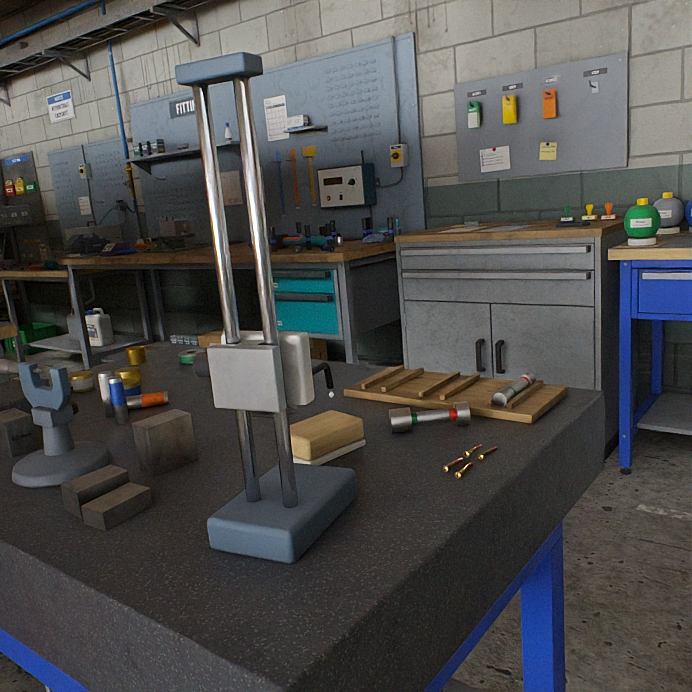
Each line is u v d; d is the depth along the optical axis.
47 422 0.786
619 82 2.732
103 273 4.775
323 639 0.462
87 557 0.602
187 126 4.370
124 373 1.153
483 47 3.066
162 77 4.436
